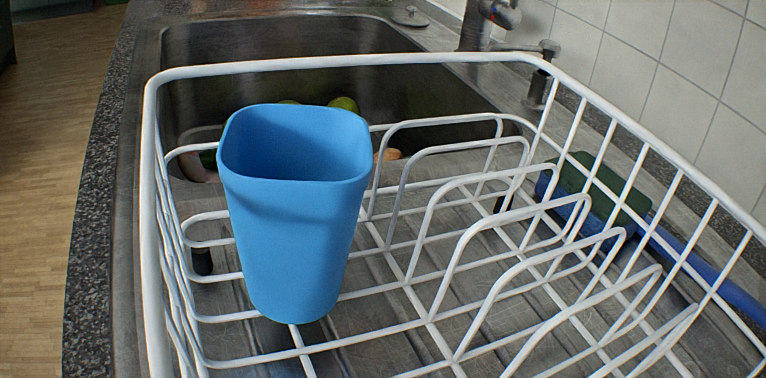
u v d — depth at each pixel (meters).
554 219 0.372
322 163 0.241
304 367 0.215
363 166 0.207
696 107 0.432
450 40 0.734
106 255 0.280
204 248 0.278
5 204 1.515
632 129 0.253
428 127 0.687
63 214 1.543
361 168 0.212
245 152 0.227
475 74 0.617
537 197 0.398
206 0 0.832
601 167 0.387
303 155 0.239
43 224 1.474
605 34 0.554
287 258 0.199
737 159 0.382
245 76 0.789
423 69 0.690
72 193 1.656
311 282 0.210
